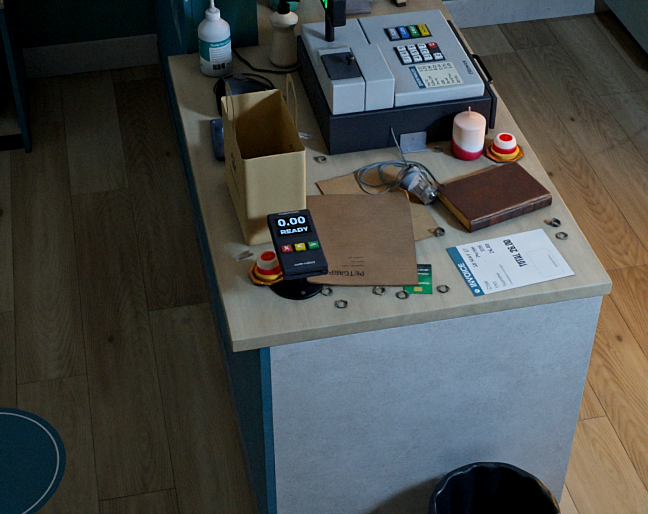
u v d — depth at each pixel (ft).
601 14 15.074
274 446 7.803
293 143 7.754
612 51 14.384
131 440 9.755
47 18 13.599
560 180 12.414
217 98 8.994
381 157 8.517
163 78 13.581
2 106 12.969
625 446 9.667
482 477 8.175
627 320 10.796
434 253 7.703
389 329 7.327
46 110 13.492
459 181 8.131
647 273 11.285
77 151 12.876
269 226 7.401
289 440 7.796
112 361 10.447
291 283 7.452
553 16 15.015
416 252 7.712
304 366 7.378
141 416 9.954
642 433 9.771
